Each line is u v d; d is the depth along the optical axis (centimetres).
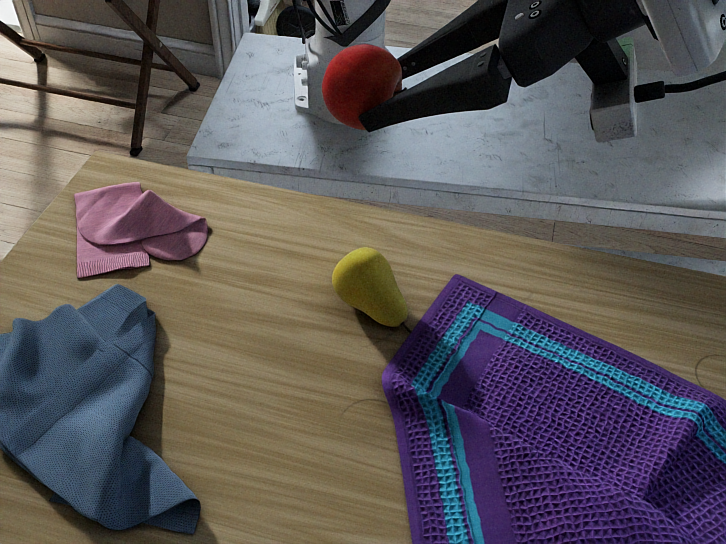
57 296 83.8
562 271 88.9
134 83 245.3
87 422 71.4
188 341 80.0
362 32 114.3
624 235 202.3
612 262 90.1
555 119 127.6
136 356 76.8
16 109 233.3
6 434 70.5
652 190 115.4
